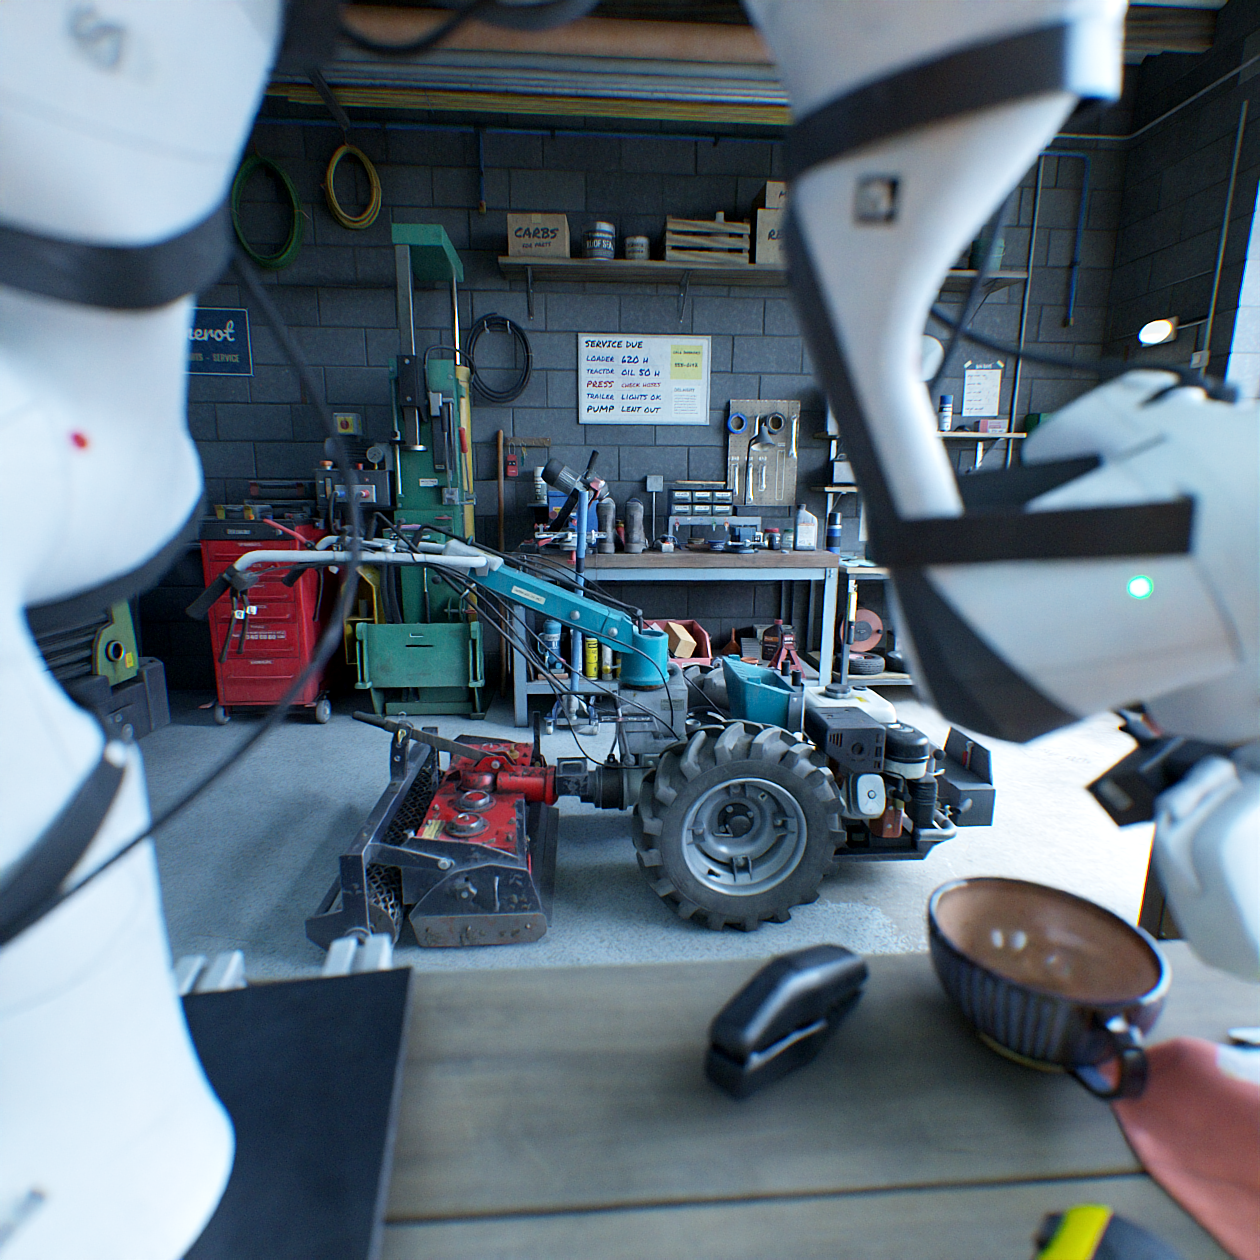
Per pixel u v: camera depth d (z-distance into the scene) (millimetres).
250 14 230
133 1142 293
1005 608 285
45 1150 266
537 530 4041
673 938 1862
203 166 242
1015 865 2235
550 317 3818
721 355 3919
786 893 1847
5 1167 256
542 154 3662
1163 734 441
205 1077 397
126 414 277
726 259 3546
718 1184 385
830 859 1844
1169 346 3598
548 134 3601
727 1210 371
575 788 2080
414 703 3620
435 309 3770
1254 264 3187
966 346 4002
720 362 3926
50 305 252
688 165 3715
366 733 3385
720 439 4010
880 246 247
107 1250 282
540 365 3863
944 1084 451
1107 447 317
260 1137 360
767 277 3686
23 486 239
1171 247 3580
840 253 255
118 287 241
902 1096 442
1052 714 292
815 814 1806
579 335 3834
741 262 3556
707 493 3671
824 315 268
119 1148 288
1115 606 267
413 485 3413
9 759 241
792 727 2008
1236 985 543
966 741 2223
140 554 322
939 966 485
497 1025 498
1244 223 3188
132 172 221
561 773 2086
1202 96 3397
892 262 249
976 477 340
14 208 214
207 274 270
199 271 264
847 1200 377
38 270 230
